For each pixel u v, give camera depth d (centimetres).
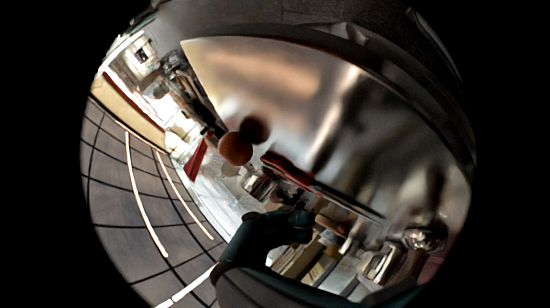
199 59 8.6
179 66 191.2
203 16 68.6
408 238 5.9
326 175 11.5
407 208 5.7
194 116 176.2
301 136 9.1
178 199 262.2
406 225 7.0
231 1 47.5
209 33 5.8
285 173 17.1
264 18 56.7
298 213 7.3
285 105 7.4
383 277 8.6
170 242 132.2
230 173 303.7
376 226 12.7
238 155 17.9
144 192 158.1
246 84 8.0
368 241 26.5
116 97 145.2
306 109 6.5
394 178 5.2
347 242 33.9
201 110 128.4
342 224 26.6
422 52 19.1
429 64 20.0
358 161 6.7
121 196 91.6
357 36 18.0
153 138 324.6
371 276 10.4
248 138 19.9
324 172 11.3
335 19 37.5
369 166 6.3
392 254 10.5
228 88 10.2
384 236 13.6
